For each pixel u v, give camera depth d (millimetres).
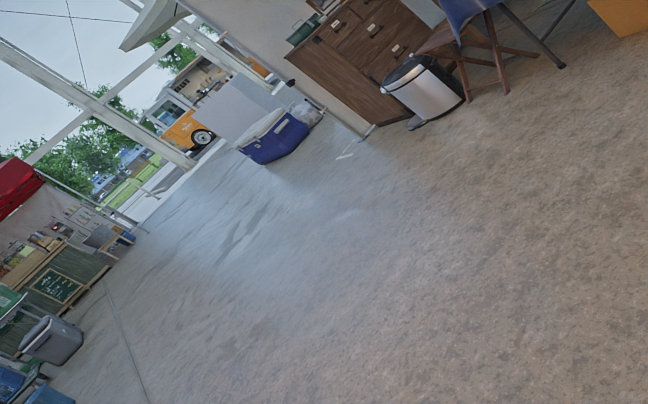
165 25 7519
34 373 4424
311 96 3251
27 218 9872
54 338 4587
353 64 2776
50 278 7163
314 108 4957
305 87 3232
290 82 3139
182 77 14801
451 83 2510
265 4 3190
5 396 4459
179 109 14302
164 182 15294
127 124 11277
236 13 3064
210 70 15172
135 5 12195
